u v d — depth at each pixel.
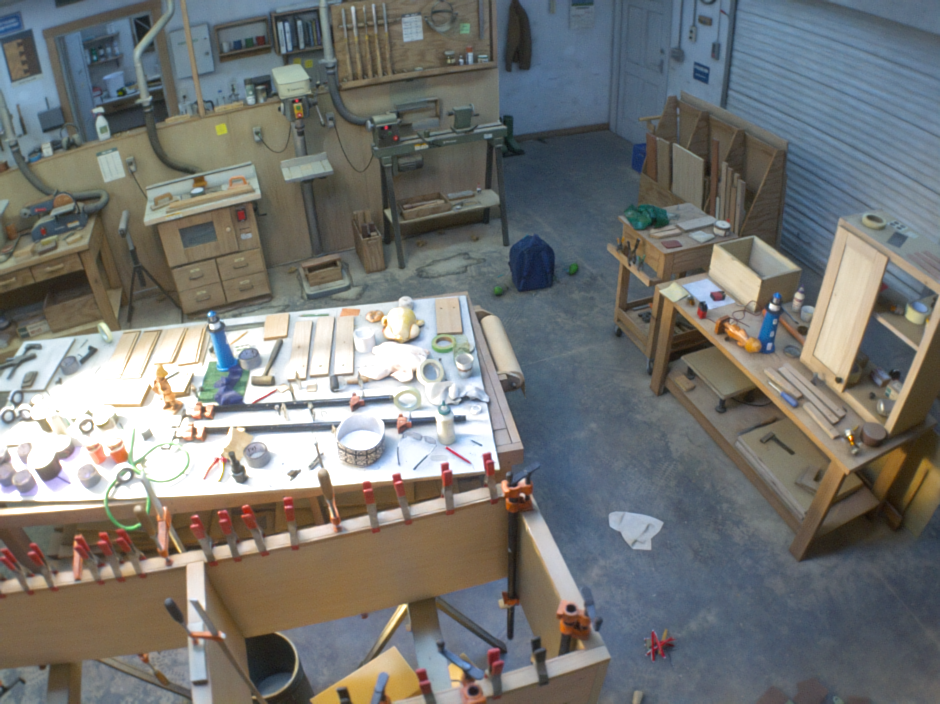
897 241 2.342
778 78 4.799
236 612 1.890
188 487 2.472
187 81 5.704
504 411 2.795
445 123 5.150
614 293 4.784
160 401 2.892
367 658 2.506
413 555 1.945
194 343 3.213
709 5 5.324
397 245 5.084
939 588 2.621
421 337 3.204
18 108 5.084
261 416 2.795
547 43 6.756
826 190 4.644
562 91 7.148
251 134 4.652
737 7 4.974
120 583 1.684
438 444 2.631
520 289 4.824
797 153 4.843
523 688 1.405
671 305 3.506
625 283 4.100
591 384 3.999
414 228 5.595
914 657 2.365
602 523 3.168
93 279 4.212
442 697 1.381
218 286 4.630
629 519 3.144
